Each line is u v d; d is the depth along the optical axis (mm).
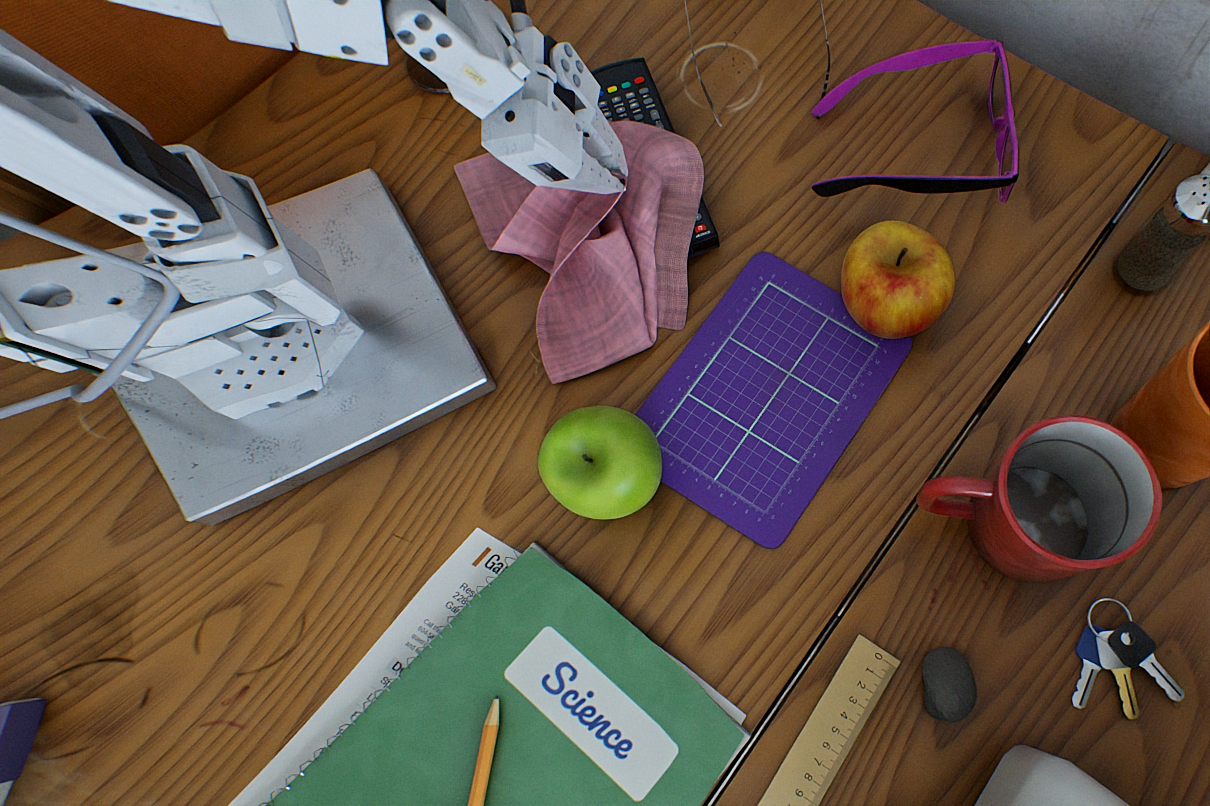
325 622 469
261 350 481
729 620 465
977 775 439
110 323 426
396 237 519
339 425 483
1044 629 461
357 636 466
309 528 485
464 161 554
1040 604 465
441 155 558
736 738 438
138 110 554
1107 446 410
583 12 590
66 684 464
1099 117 559
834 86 570
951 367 508
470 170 552
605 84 547
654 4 592
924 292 450
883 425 498
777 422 497
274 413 486
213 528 486
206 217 393
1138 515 398
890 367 506
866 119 562
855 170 551
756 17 588
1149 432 430
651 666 449
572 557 477
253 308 450
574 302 518
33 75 360
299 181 552
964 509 454
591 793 432
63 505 491
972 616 463
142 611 473
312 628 468
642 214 501
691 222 514
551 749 438
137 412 487
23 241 536
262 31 318
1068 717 447
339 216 524
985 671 454
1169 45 549
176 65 556
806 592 468
